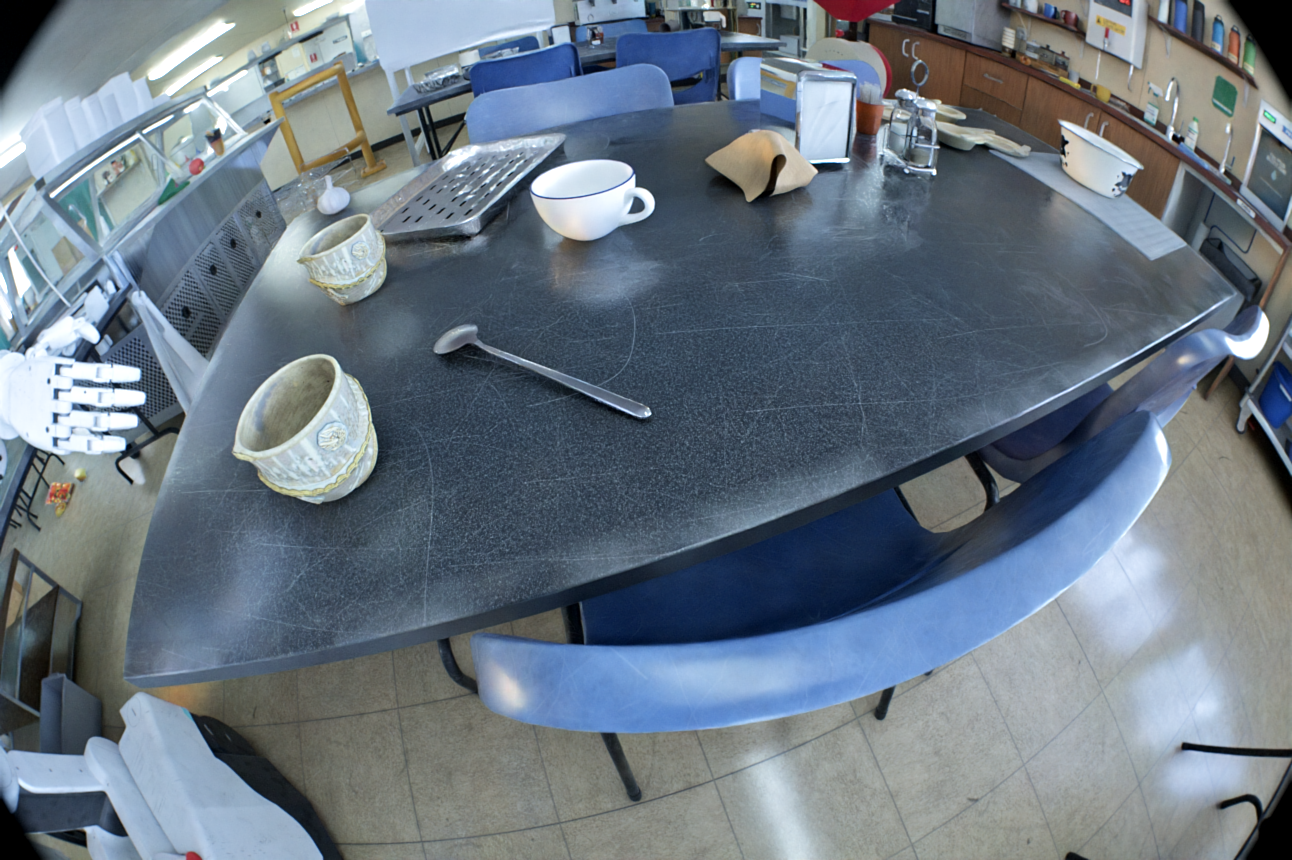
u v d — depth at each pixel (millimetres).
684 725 142
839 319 381
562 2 3408
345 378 286
